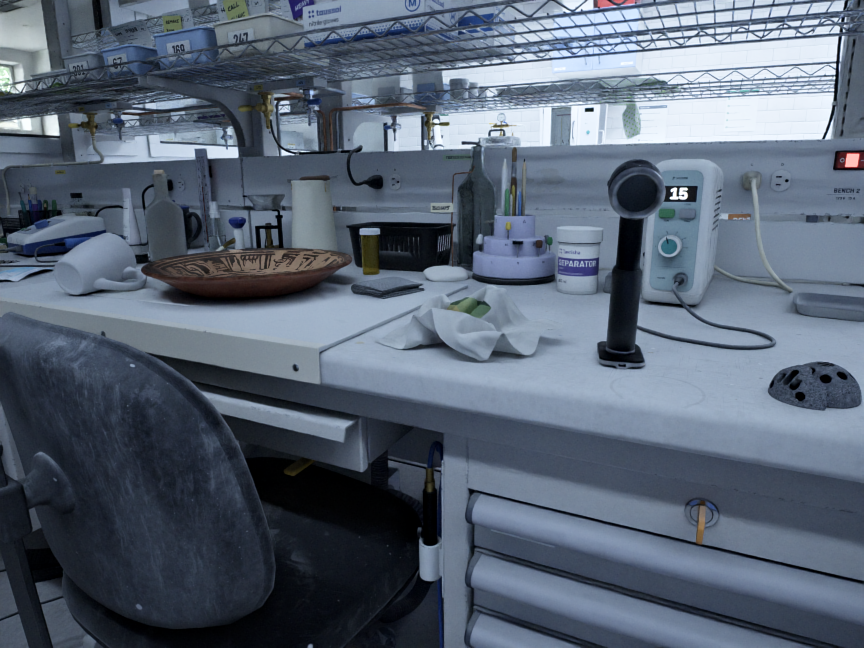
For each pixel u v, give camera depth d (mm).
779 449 415
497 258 950
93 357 488
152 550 533
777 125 3633
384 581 724
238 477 515
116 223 1705
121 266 909
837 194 890
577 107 3719
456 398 530
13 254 1474
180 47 1107
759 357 561
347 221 1331
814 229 924
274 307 781
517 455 563
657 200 495
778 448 415
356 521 819
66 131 2295
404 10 891
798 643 490
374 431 679
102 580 583
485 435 561
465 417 566
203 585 530
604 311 762
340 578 706
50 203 1814
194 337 667
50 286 963
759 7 727
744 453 427
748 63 3626
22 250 1398
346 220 1331
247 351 632
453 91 1648
